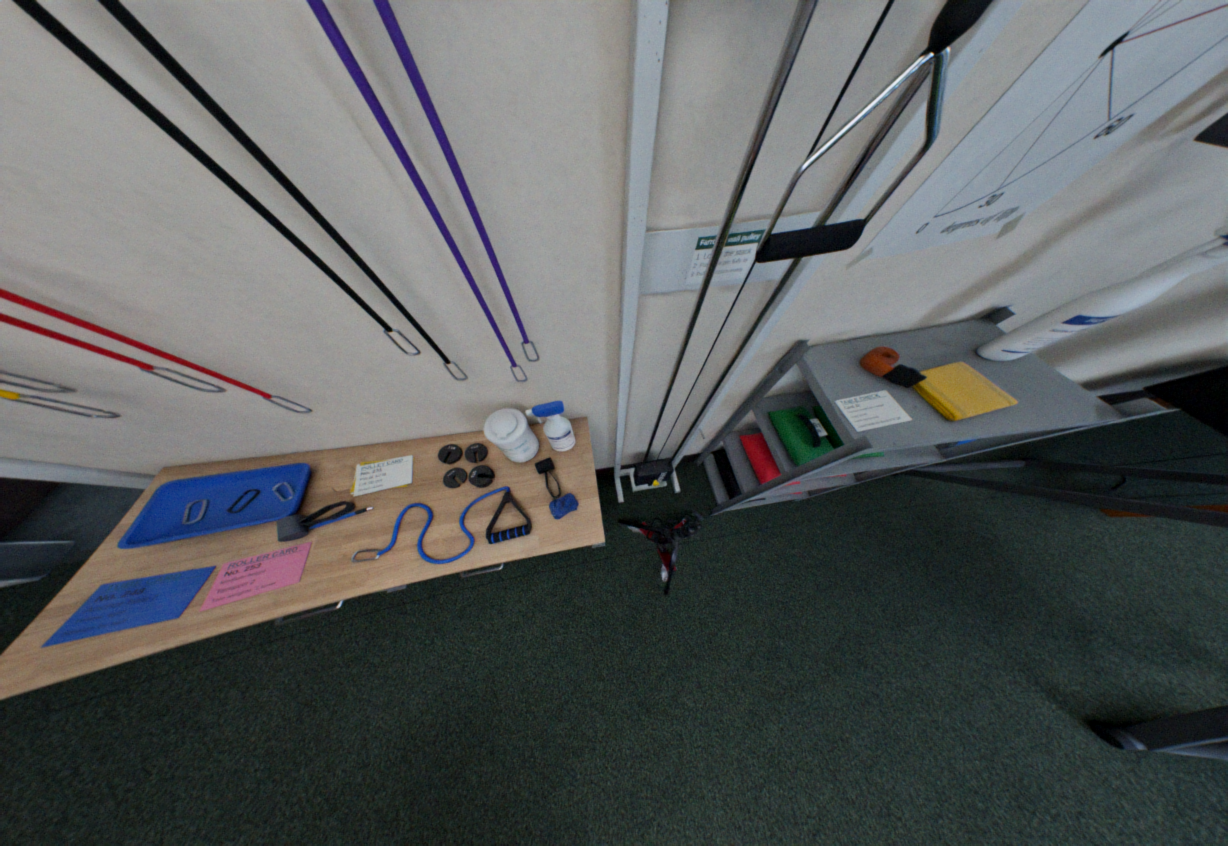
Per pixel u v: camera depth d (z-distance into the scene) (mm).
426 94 302
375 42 315
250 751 1250
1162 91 525
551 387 818
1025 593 1594
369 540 809
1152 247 824
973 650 1473
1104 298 704
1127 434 2009
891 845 1215
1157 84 515
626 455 1484
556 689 1306
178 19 313
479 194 403
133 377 618
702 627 1426
